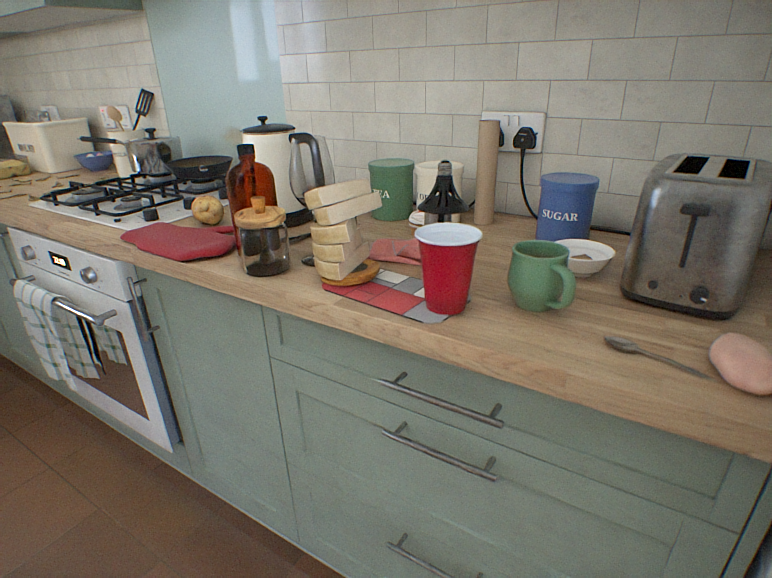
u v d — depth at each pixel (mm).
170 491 1584
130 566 1340
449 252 650
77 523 1475
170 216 1232
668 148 938
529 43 1001
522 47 1011
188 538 1420
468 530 852
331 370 881
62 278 1306
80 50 1879
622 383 550
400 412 823
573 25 944
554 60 988
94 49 1826
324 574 1307
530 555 796
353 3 1180
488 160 1037
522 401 684
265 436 1108
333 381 892
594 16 919
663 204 656
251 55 1419
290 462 1092
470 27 1053
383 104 1244
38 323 1343
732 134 872
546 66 1000
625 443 620
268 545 1393
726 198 610
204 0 1435
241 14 1380
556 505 724
